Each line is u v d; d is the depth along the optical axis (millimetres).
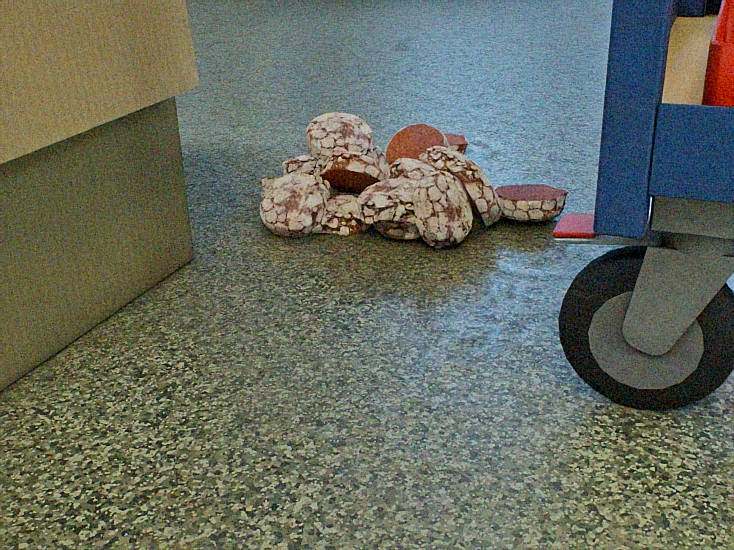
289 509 438
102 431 505
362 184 790
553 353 573
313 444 488
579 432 492
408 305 643
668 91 509
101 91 560
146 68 601
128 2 580
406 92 1278
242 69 1467
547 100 1210
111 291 634
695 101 486
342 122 832
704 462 464
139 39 593
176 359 579
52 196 564
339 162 764
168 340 604
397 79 1362
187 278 697
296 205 759
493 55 1521
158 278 687
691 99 490
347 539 417
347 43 1670
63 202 574
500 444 483
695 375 480
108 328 622
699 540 410
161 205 676
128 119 625
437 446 483
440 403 522
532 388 535
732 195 406
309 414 515
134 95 590
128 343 601
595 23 1811
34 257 556
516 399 524
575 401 521
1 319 537
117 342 603
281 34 1789
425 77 1370
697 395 488
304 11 2092
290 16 2022
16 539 423
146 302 659
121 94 578
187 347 594
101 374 564
